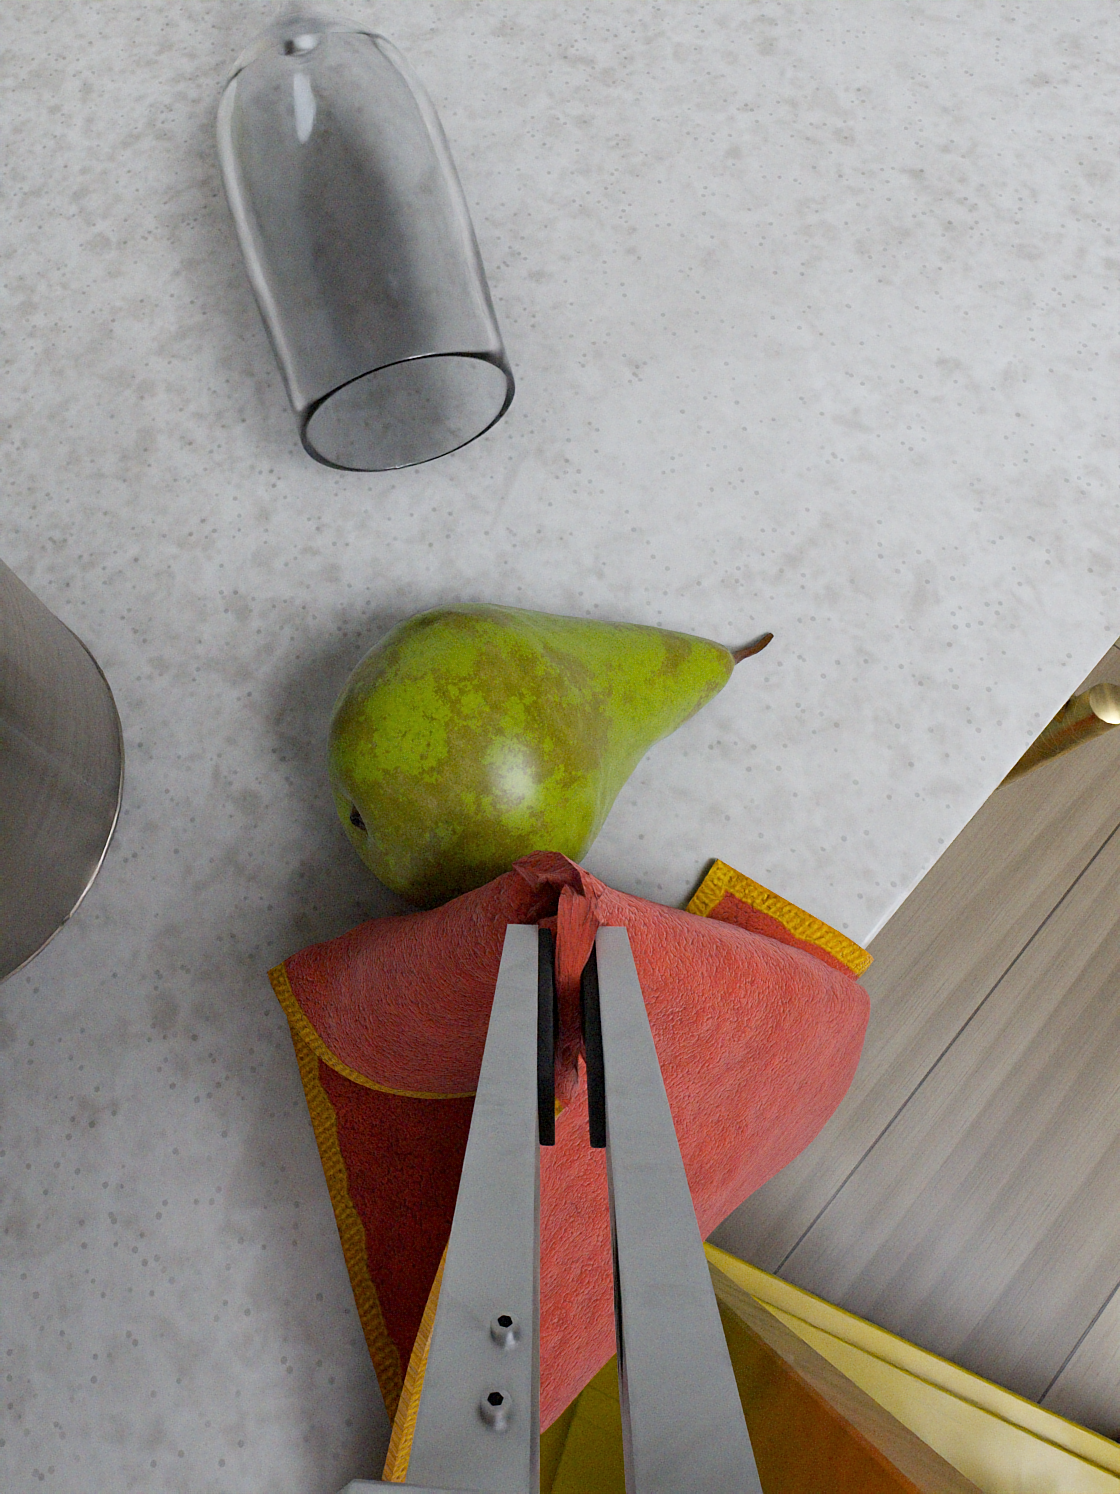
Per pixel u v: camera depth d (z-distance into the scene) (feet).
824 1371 1.250
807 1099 0.863
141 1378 0.789
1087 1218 3.239
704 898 0.882
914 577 0.985
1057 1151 3.309
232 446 1.079
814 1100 0.882
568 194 1.172
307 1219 0.821
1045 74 1.196
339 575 1.019
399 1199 0.811
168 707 0.980
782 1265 3.240
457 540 1.026
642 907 0.666
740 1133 0.798
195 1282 0.810
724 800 0.920
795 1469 1.044
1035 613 0.966
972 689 0.944
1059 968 3.501
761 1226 3.281
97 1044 0.877
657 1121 0.465
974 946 3.541
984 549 0.991
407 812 0.768
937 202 1.140
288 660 0.991
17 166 1.234
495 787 0.759
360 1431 0.770
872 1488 0.882
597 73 1.235
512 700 0.780
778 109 1.200
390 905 0.904
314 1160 0.836
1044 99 1.183
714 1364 0.359
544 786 0.766
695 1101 0.742
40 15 1.323
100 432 1.094
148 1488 0.764
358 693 0.812
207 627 1.008
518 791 0.761
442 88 1.240
